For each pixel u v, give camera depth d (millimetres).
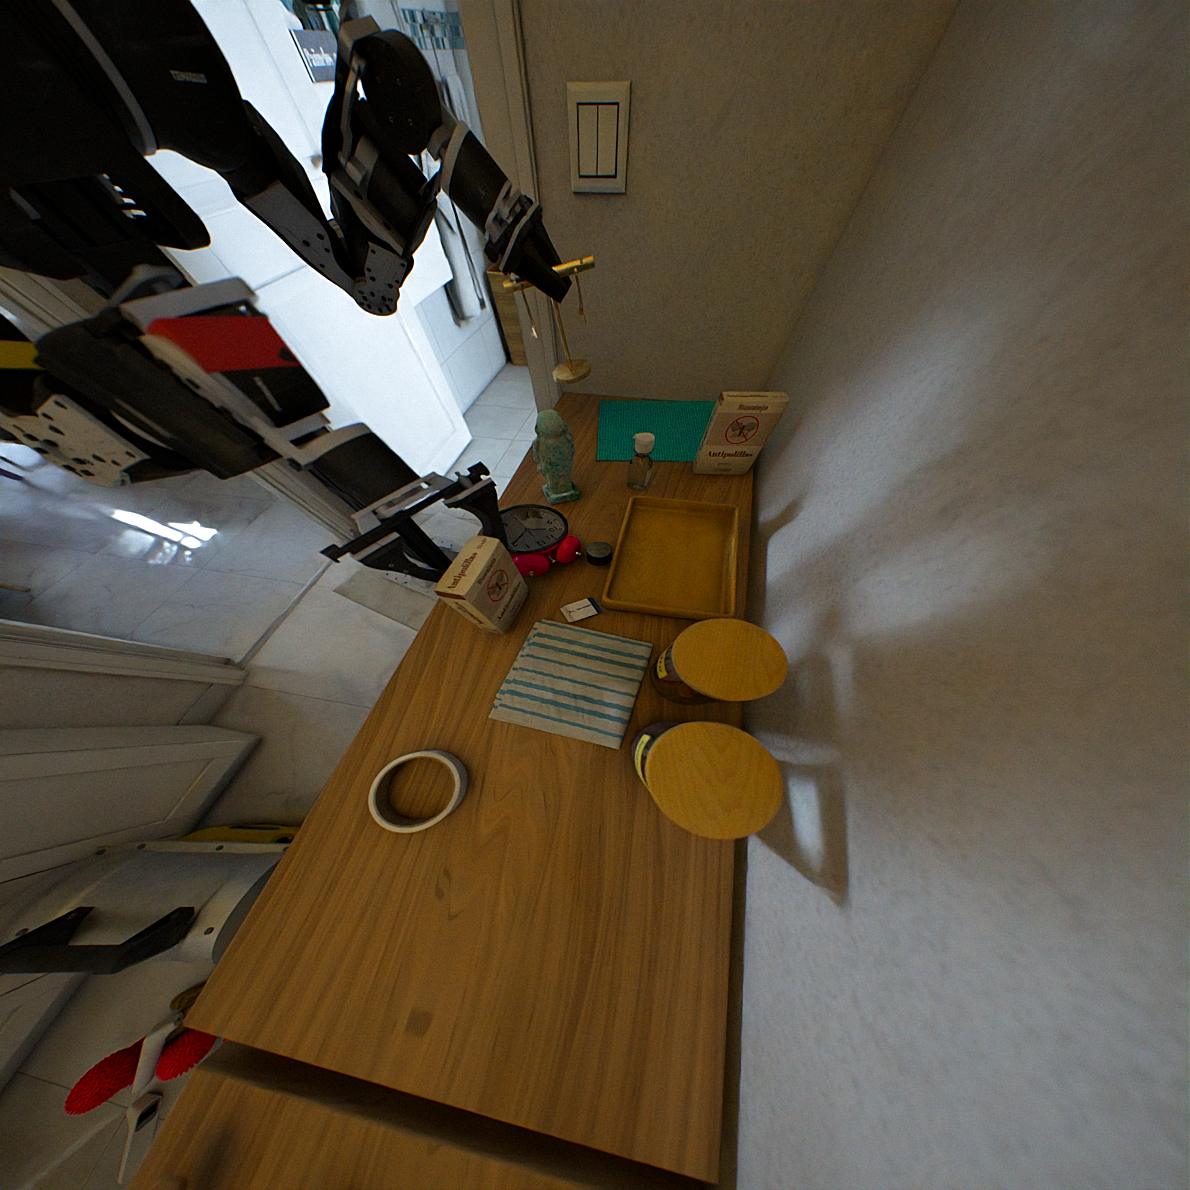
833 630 246
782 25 325
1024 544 138
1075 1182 88
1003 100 215
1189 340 107
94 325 157
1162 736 92
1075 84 168
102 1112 690
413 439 1433
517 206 352
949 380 199
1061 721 113
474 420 1962
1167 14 136
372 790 291
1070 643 116
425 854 282
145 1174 203
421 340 1338
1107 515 115
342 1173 202
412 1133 210
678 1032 230
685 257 495
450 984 243
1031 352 155
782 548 372
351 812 298
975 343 188
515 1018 234
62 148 209
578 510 490
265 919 262
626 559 435
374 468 213
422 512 1576
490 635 387
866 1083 144
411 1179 201
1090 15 170
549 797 303
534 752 322
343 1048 228
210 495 1652
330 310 985
